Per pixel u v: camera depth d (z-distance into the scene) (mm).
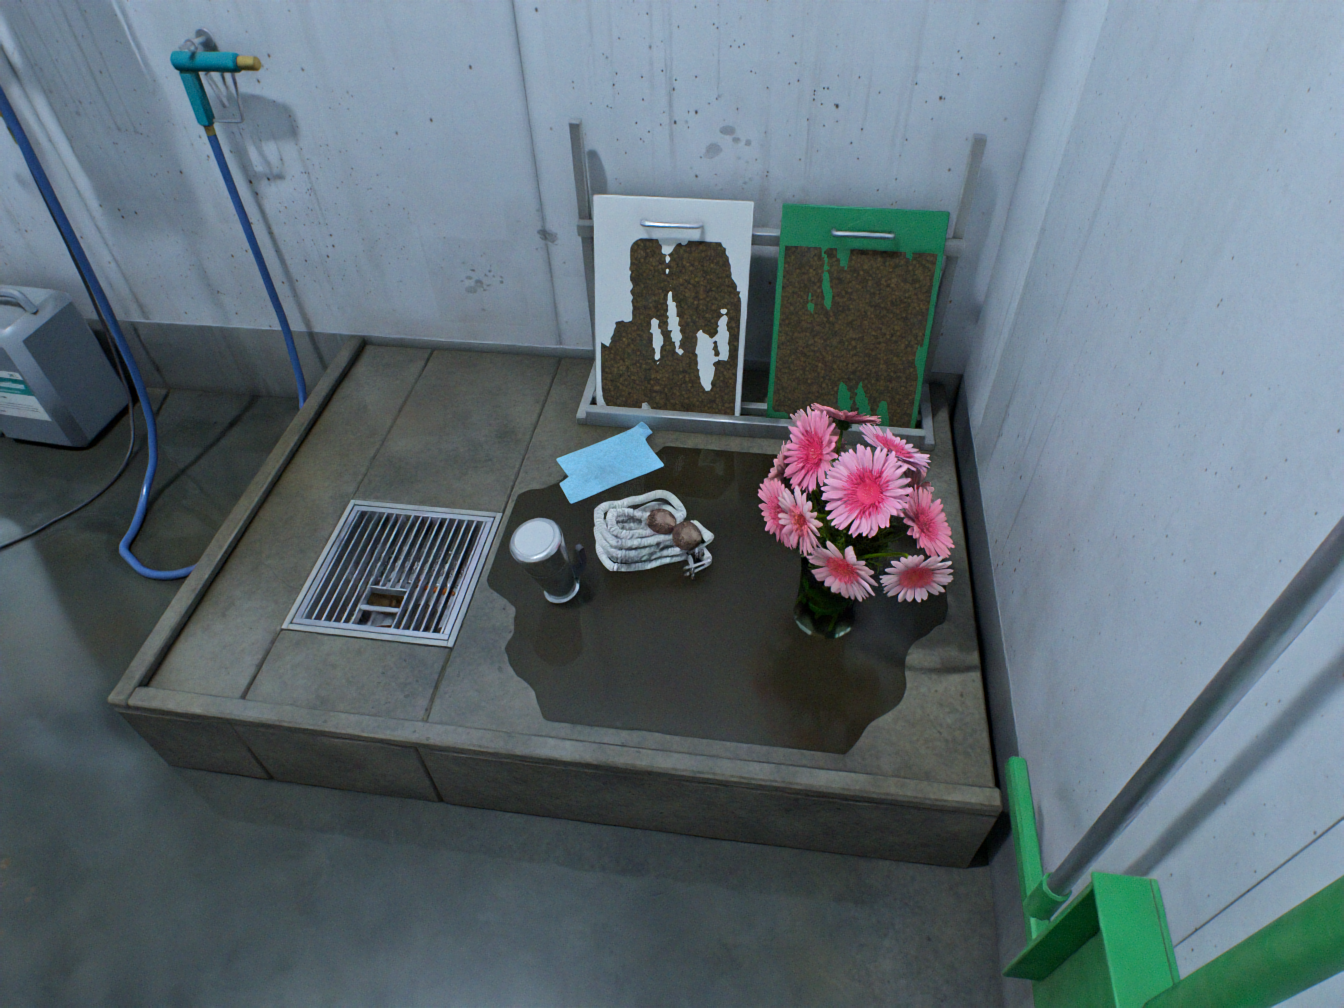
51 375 2153
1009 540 1564
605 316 1912
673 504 1719
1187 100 974
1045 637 1320
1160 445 979
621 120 1744
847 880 1488
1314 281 710
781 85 1652
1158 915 628
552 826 1566
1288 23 775
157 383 2482
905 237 1751
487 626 1613
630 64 1661
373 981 1389
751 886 1485
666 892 1481
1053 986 808
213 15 1695
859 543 1407
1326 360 686
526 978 1389
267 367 2376
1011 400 1629
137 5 1699
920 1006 1349
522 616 1627
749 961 1401
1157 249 1028
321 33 1695
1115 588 1072
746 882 1490
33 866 1527
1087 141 1310
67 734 1713
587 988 1378
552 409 2049
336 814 1589
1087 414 1221
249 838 1559
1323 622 663
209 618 1638
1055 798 1214
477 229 1974
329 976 1395
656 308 1887
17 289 2072
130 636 1880
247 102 1821
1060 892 950
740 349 1904
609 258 1853
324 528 1796
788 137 1723
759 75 1644
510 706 1493
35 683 1798
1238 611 787
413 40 1682
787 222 1769
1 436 2363
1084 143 1323
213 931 1446
